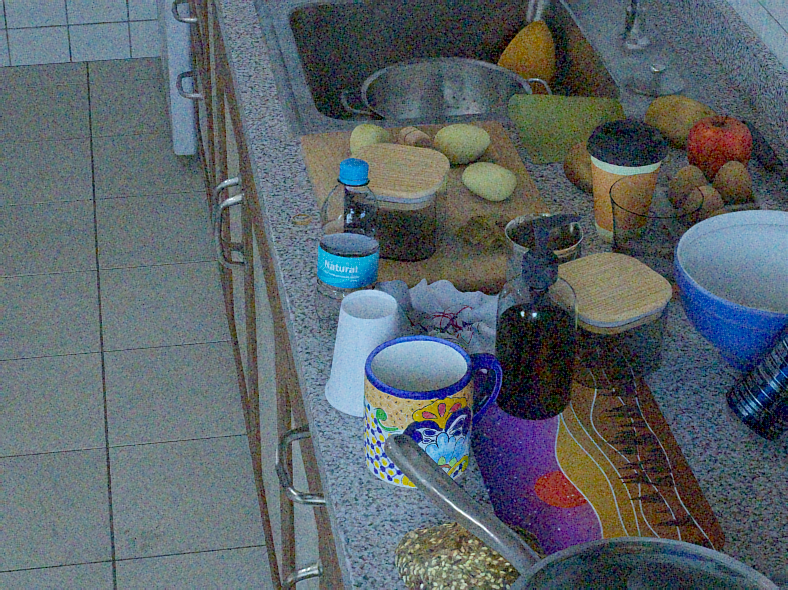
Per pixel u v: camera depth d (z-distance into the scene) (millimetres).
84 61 4327
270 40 2187
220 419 3028
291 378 1915
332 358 1581
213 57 2996
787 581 1297
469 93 2297
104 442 2968
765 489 1421
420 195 1649
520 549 1162
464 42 2362
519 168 1860
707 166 1847
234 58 2149
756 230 1631
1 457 2931
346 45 2335
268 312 2245
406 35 2343
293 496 1597
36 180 3780
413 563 1300
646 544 1147
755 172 1901
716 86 2092
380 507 1397
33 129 3994
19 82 4213
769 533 1373
